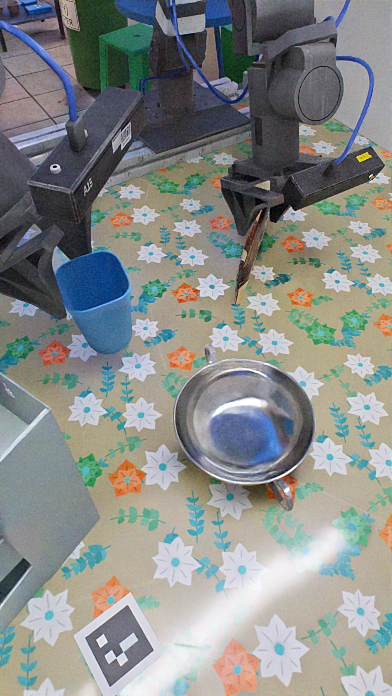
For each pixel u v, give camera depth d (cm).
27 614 40.5
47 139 81.1
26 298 42.5
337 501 46.7
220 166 83.5
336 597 41.5
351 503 46.6
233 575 42.5
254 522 45.4
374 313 62.2
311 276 66.5
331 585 42.1
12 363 56.7
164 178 81.1
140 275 66.3
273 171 55.2
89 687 37.4
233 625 40.1
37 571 39.5
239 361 50.8
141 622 40.1
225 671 38.1
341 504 46.5
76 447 50.1
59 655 38.7
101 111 33.1
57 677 37.8
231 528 45.0
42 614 40.5
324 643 39.3
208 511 46.0
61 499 36.7
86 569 42.7
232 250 69.7
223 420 50.5
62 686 37.4
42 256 34.7
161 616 40.5
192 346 58.6
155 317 61.5
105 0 246.1
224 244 70.5
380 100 84.1
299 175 49.4
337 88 47.4
